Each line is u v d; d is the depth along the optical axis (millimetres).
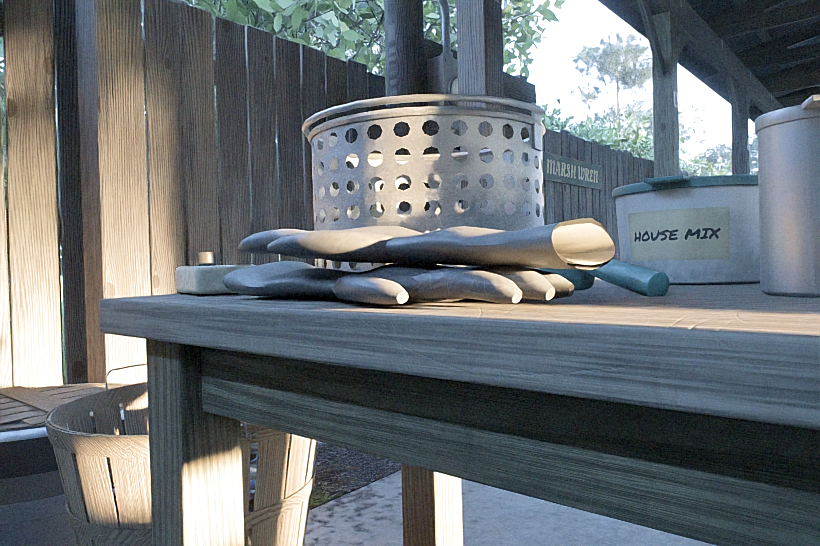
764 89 7127
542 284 376
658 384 270
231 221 2307
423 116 644
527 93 3714
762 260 437
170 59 2127
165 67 2112
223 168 2283
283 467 932
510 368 319
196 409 611
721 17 5455
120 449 825
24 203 1767
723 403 253
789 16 5129
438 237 406
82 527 884
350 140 2806
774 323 269
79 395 1449
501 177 666
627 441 333
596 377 288
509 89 3547
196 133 2200
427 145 644
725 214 571
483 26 2362
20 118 1761
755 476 293
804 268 404
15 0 1754
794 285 409
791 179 408
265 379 544
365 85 2889
